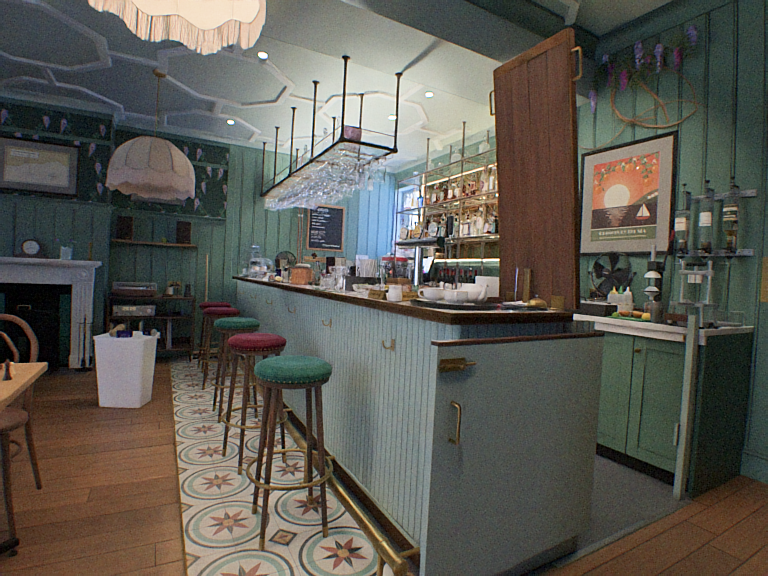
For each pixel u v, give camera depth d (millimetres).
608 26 3183
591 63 3494
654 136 3031
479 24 2881
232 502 1988
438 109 4129
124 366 3161
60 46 3123
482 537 1370
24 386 1333
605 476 2434
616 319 2593
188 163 3564
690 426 2178
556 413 1542
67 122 4223
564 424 1571
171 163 3358
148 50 3175
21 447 1757
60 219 4237
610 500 2157
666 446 2326
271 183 5637
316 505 2007
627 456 2577
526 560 1583
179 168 3429
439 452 1256
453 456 1286
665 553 1717
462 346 1284
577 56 3402
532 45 3141
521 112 1776
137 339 3153
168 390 3721
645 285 3090
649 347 2432
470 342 1298
